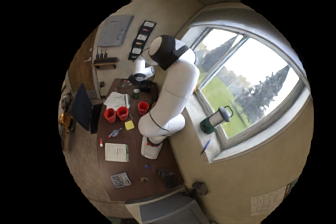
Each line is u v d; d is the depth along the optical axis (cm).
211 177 32.6
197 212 20.2
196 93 65.3
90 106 37.8
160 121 27.0
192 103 55.4
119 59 58.6
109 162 26.6
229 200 19.2
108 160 26.8
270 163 11.0
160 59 15.9
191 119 44.4
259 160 15.6
